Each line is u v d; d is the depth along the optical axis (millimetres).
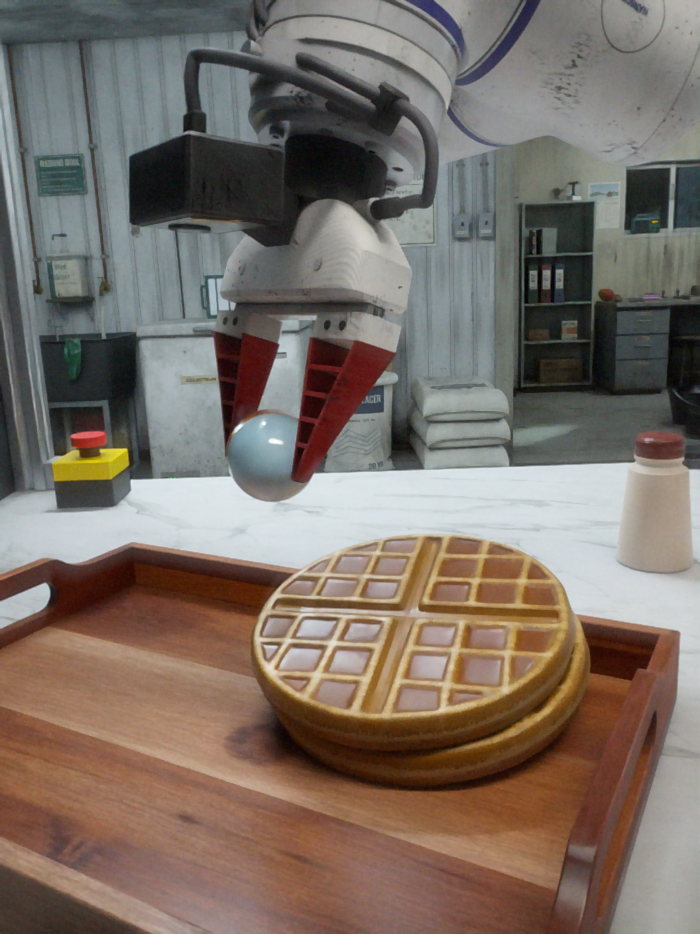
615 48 410
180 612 582
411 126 362
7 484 978
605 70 416
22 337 953
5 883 287
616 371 6459
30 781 387
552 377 6829
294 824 348
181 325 3645
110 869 325
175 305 4264
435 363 4266
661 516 638
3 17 3601
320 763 391
